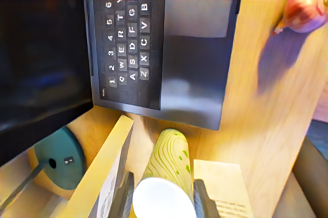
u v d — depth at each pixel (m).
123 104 0.300
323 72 0.200
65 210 0.179
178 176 0.206
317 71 0.202
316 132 0.763
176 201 0.252
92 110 0.349
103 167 0.228
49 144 0.394
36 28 0.215
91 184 0.206
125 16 0.253
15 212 0.471
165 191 0.269
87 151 0.390
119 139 0.273
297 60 0.206
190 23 0.225
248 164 0.263
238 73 0.233
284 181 0.251
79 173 0.395
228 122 0.256
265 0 0.201
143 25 0.247
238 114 0.248
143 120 0.311
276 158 0.246
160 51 0.248
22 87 0.214
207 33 0.221
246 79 0.231
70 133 0.381
